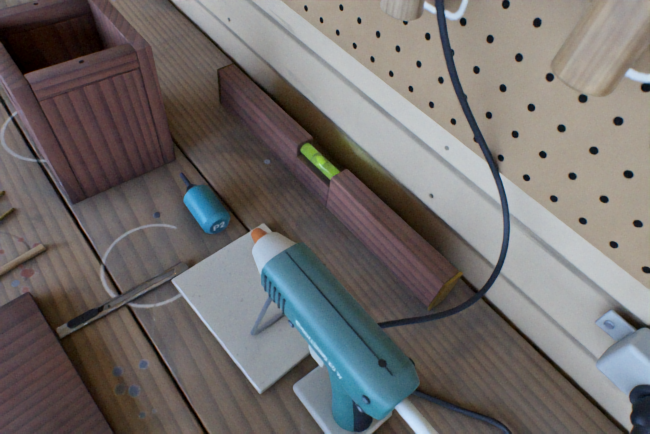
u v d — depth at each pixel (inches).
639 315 14.26
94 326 17.26
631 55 8.33
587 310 15.98
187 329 17.55
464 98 12.80
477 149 14.85
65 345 16.74
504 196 14.88
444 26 11.29
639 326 14.78
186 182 20.77
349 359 11.98
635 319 14.79
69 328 16.93
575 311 16.36
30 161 21.62
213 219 19.20
